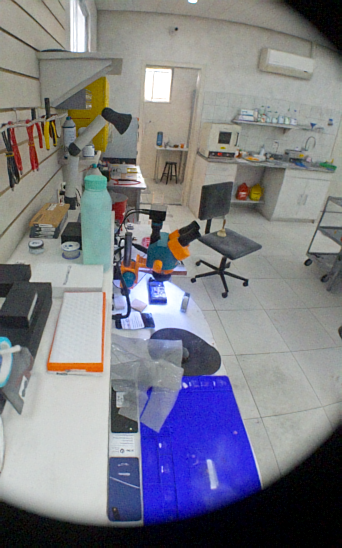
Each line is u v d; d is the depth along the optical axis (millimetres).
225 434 619
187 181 4064
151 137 5374
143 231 1690
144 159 5600
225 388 742
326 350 1707
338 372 1526
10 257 706
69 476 275
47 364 392
